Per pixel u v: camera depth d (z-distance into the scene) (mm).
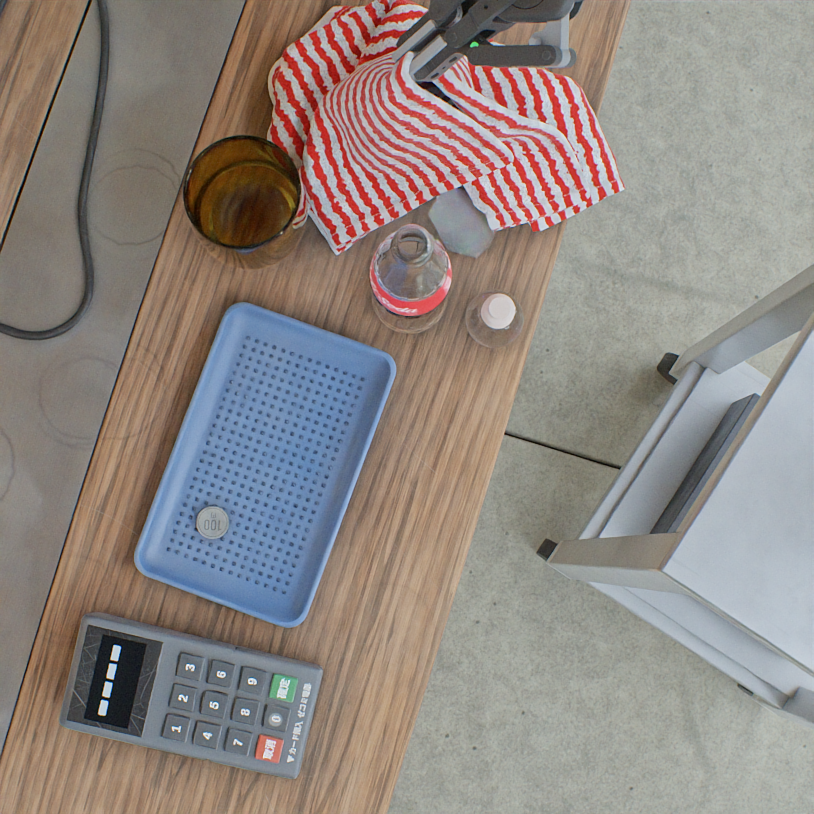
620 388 1841
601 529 1619
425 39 786
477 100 830
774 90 1873
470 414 932
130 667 877
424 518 926
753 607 1019
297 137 922
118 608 921
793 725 1809
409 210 925
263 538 921
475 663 1814
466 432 931
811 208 1861
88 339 935
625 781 1803
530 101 917
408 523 926
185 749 880
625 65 1874
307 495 923
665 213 1859
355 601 922
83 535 925
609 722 1809
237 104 947
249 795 913
